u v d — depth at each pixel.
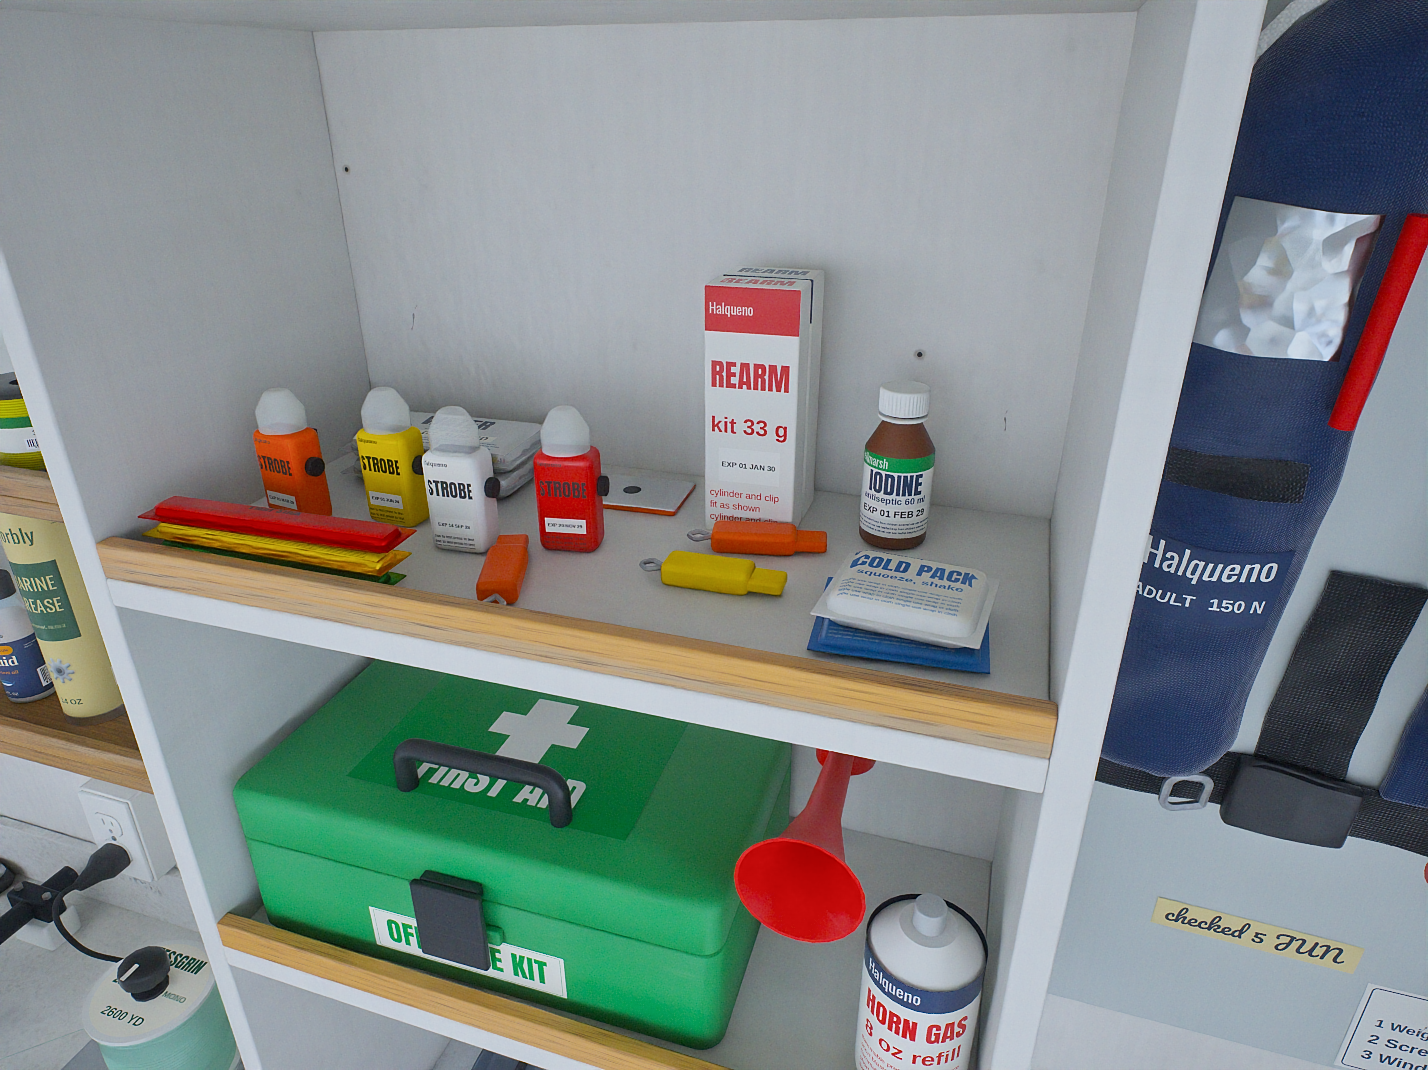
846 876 0.505
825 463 0.627
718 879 0.539
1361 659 0.548
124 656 0.547
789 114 0.544
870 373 0.592
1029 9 0.455
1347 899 0.622
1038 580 0.519
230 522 0.508
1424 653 0.542
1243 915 0.652
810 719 0.409
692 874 0.543
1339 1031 0.666
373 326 0.697
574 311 0.640
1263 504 0.487
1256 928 0.653
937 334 0.569
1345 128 0.411
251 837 0.621
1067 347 0.549
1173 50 0.303
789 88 0.539
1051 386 0.561
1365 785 0.586
